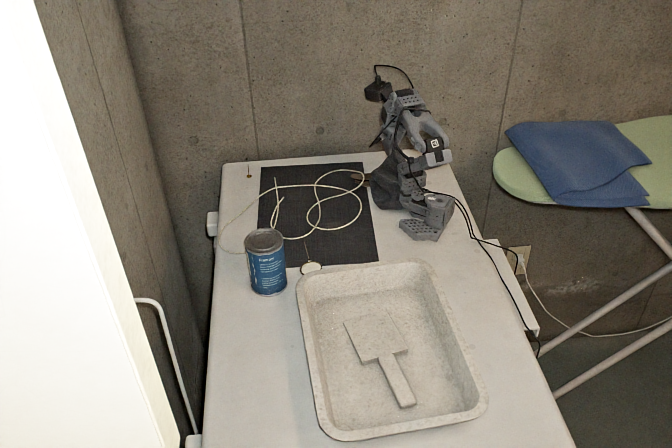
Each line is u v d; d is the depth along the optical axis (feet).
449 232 4.052
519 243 5.874
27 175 0.473
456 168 5.230
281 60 4.448
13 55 0.414
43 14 2.784
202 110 4.635
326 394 2.986
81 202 0.513
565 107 4.957
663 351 6.724
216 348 3.340
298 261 3.858
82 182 0.520
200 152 4.866
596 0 4.410
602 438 5.931
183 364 5.255
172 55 4.339
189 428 5.279
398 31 4.402
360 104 4.744
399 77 4.633
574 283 6.322
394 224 4.130
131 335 0.628
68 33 3.092
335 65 4.517
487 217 5.621
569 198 4.053
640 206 4.116
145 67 4.374
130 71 4.283
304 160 4.766
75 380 0.633
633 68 4.795
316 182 4.492
